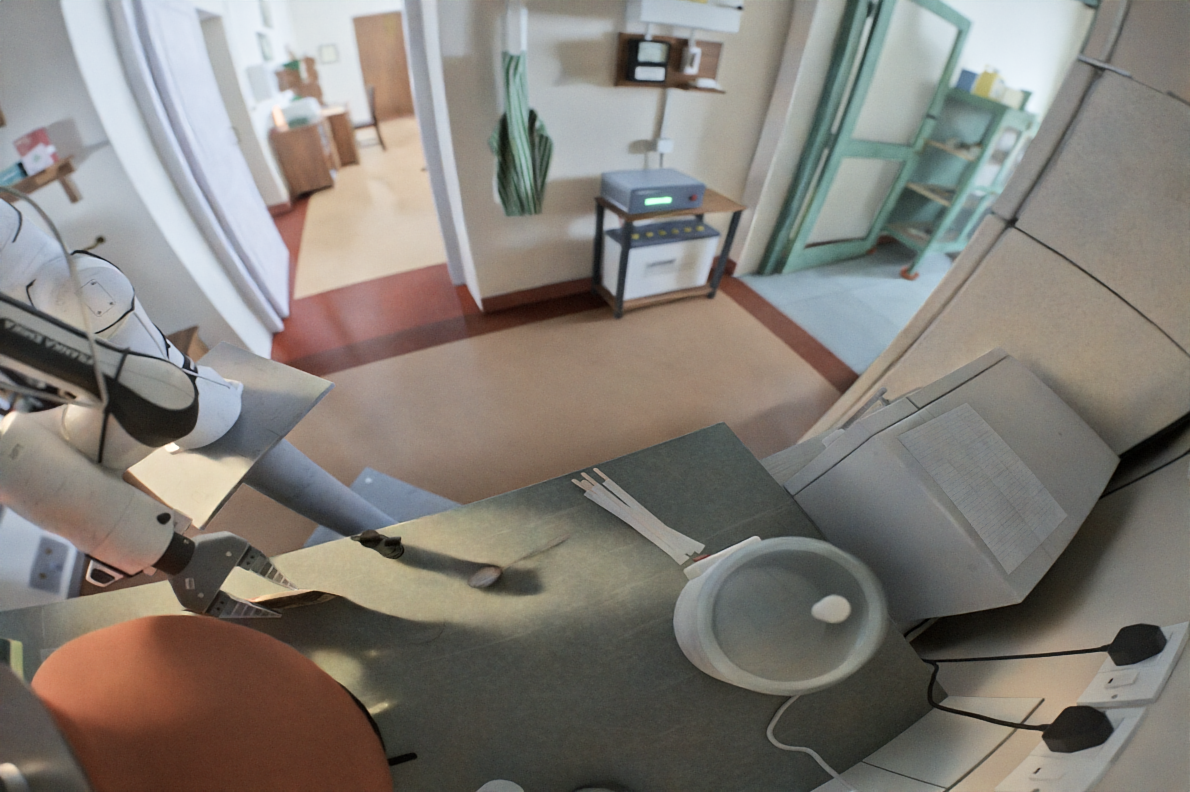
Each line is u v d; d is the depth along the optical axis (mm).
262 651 206
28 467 158
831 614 265
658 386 1756
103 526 202
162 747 89
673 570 462
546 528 494
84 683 96
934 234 2246
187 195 1157
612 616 420
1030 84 1785
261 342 1739
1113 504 488
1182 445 414
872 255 2770
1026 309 644
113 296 290
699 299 2198
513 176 1448
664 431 1599
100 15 376
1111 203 402
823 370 1871
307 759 139
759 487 544
